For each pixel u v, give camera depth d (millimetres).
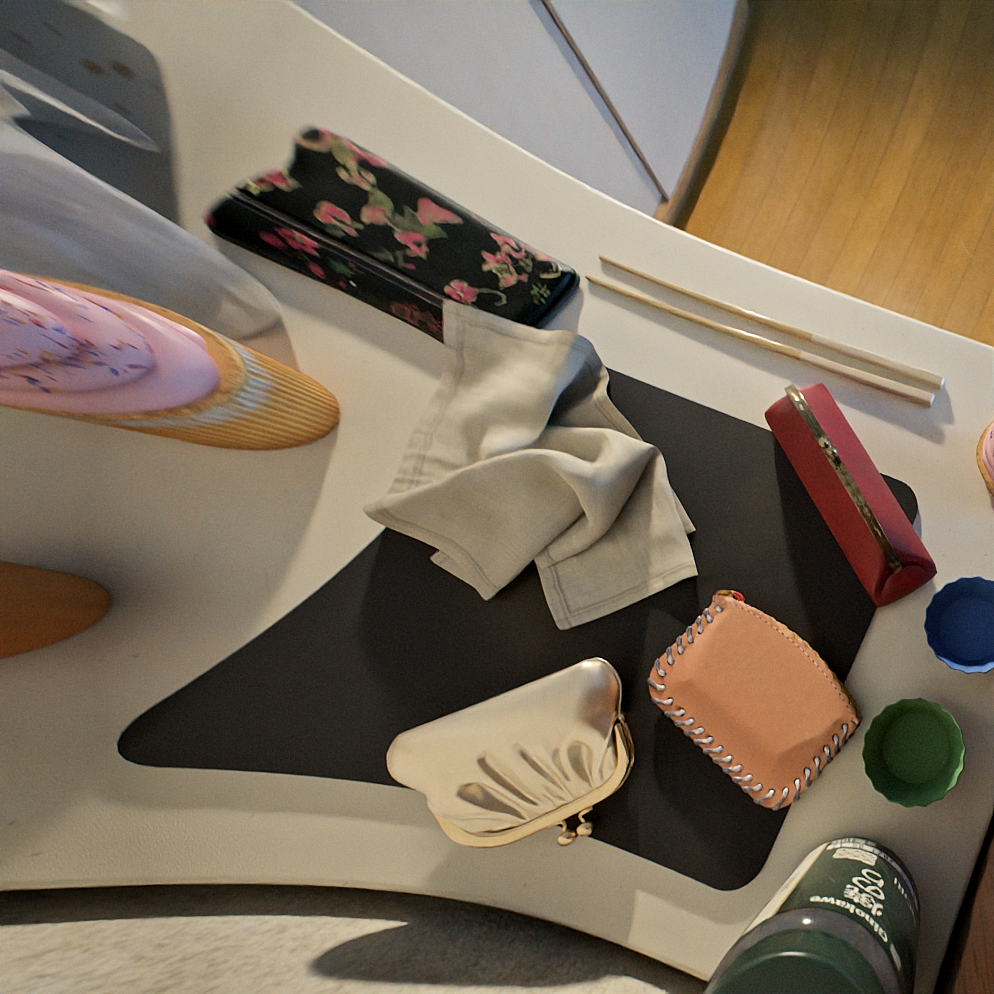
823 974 199
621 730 334
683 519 380
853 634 363
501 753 316
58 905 363
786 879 305
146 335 365
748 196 1457
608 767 332
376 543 382
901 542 331
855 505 308
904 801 322
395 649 367
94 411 364
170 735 362
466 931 341
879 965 281
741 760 338
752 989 199
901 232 1429
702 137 1406
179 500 391
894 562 328
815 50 1528
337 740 358
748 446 392
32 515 389
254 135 436
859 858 297
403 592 375
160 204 425
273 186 420
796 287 422
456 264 414
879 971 280
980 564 374
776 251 1424
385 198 421
